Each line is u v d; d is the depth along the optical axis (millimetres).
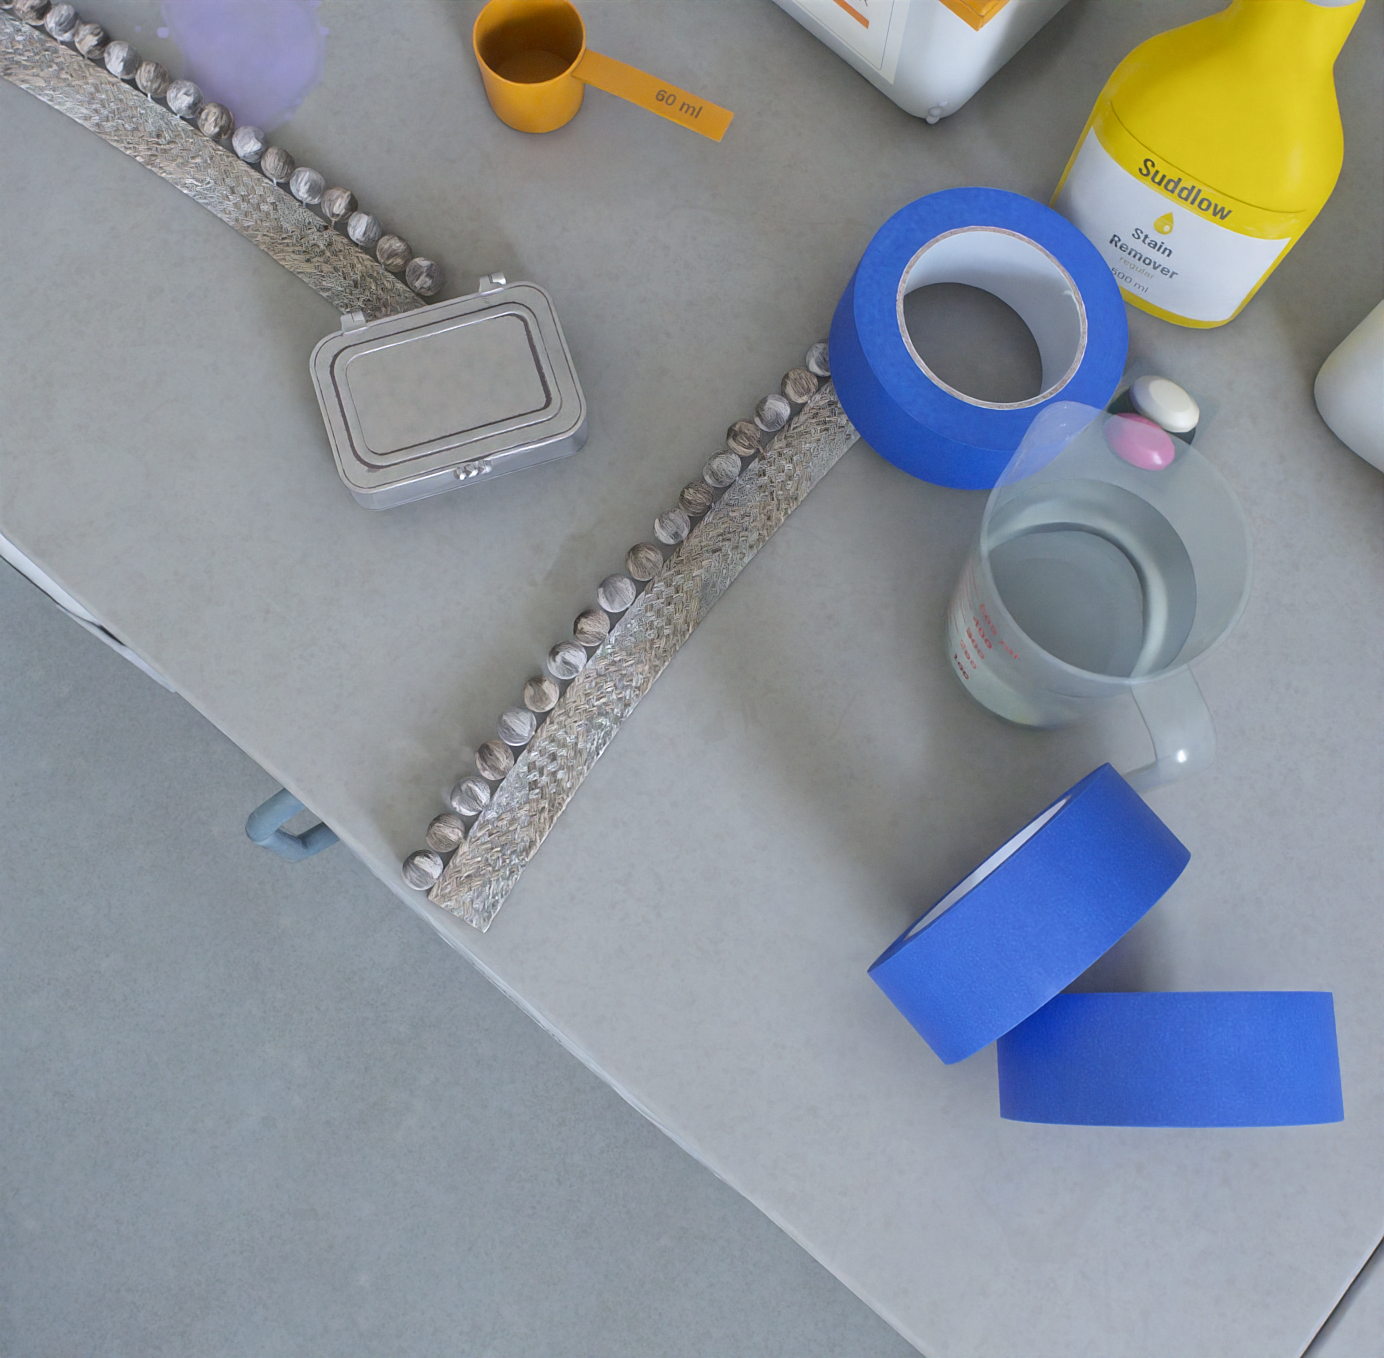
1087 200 641
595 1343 1427
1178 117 575
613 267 682
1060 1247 592
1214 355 680
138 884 1512
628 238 685
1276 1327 588
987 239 642
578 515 655
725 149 697
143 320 670
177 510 651
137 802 1530
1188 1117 492
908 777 633
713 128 654
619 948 614
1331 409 660
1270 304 687
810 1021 609
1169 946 620
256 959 1498
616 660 639
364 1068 1478
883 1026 610
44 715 1548
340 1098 1471
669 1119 600
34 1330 1417
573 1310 1433
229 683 634
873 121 702
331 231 680
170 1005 1486
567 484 658
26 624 1569
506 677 638
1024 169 699
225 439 659
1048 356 667
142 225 680
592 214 688
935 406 613
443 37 706
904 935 587
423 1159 1460
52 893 1508
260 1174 1453
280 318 672
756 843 625
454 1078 1478
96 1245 1435
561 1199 1455
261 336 670
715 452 651
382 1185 1454
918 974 527
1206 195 592
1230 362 680
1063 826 513
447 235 683
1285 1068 499
